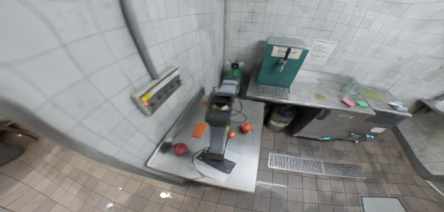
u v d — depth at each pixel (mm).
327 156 1421
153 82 476
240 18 1099
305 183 1191
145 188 1127
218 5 906
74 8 180
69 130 251
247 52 1366
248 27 1153
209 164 636
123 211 935
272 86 1205
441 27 697
